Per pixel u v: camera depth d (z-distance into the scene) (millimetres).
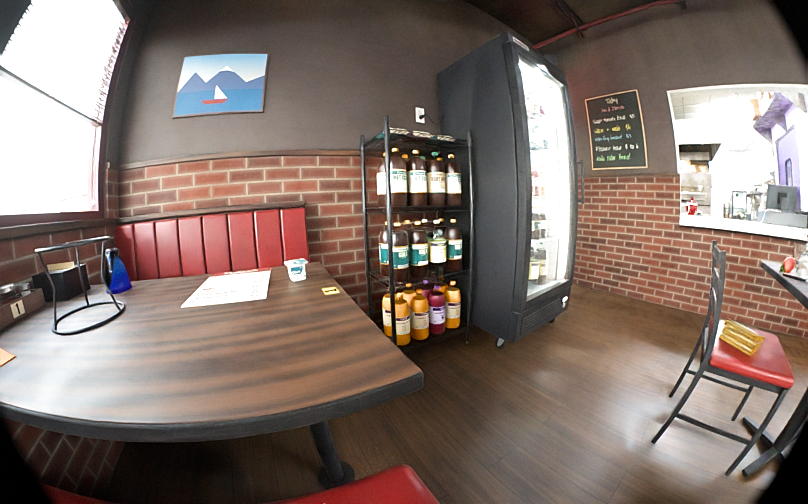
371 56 1427
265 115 1181
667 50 1071
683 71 1016
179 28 773
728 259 953
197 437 146
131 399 137
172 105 889
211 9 841
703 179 2803
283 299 506
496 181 1331
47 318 172
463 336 1676
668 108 1290
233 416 172
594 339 1359
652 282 1673
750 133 1746
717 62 660
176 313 376
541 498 455
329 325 393
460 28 1759
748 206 3467
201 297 474
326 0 1193
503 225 1323
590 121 2083
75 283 331
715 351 358
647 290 1720
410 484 309
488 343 1549
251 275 685
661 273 1587
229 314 407
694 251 1273
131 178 819
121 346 218
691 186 3103
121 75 601
